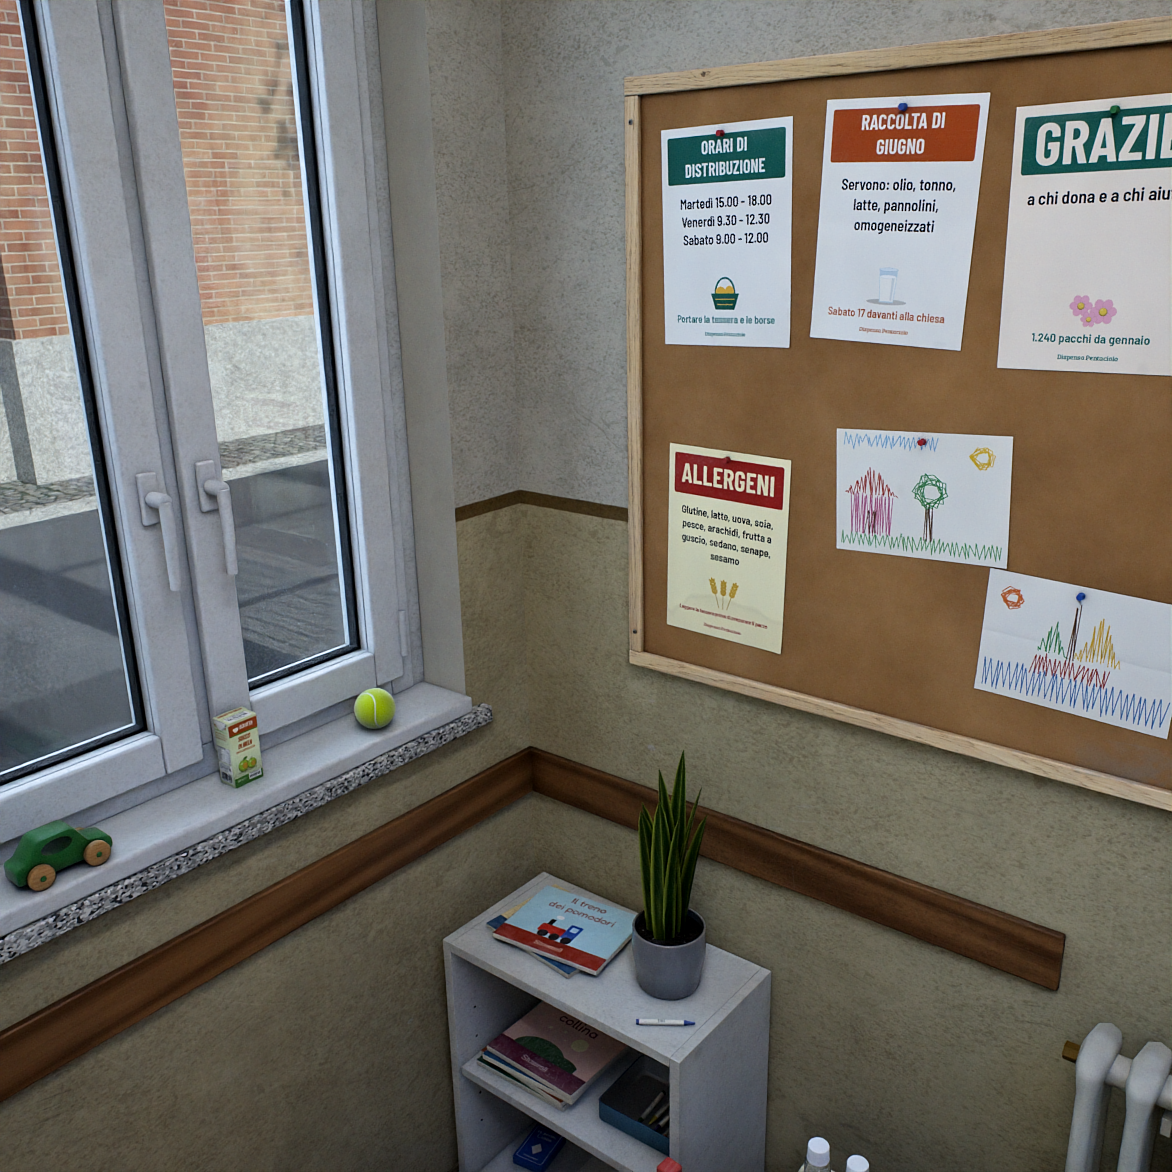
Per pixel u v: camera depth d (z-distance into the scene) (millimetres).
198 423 1547
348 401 1756
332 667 1825
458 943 1964
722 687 1786
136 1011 1540
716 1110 1807
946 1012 1704
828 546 1610
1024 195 1325
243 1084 1732
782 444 1614
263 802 1637
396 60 1687
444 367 1791
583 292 1781
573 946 1917
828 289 1508
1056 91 1276
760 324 1585
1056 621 1431
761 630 1719
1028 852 1552
